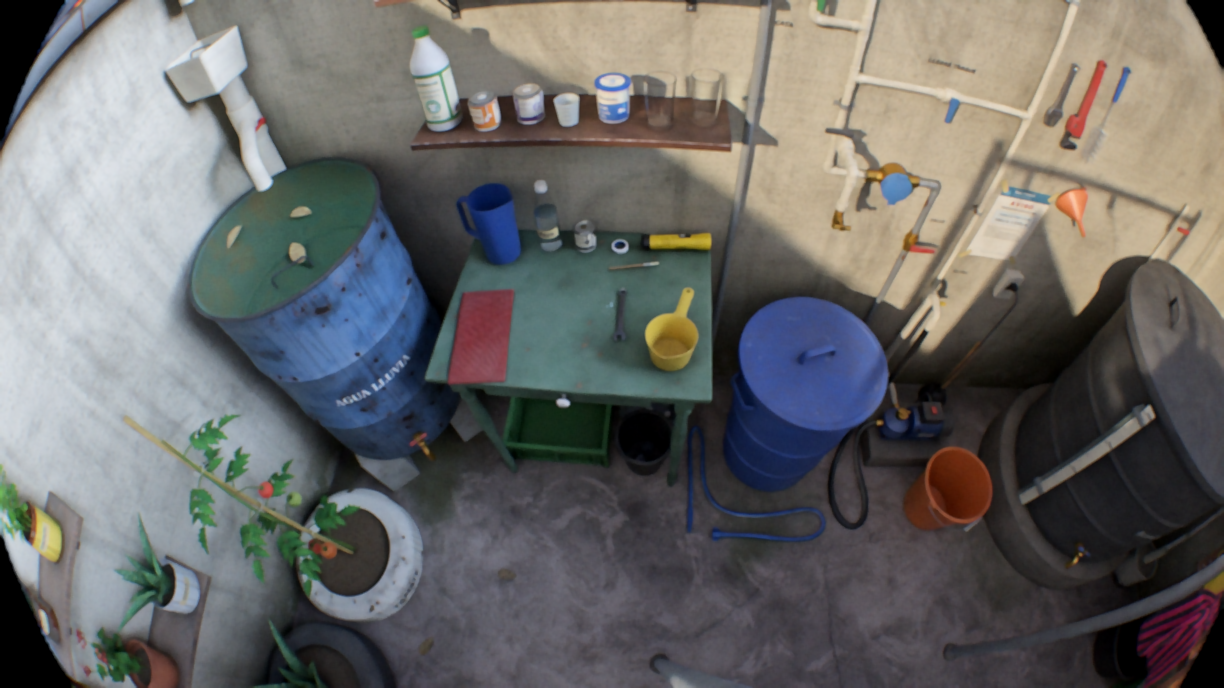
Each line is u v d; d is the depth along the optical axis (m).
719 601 1.657
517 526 1.835
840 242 1.491
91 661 0.567
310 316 1.061
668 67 1.093
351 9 0.973
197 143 1.093
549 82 1.150
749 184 1.356
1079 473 1.269
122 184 0.847
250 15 0.946
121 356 0.904
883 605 1.597
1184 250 1.171
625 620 1.630
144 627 0.846
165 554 1.003
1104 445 1.107
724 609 1.639
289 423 1.656
